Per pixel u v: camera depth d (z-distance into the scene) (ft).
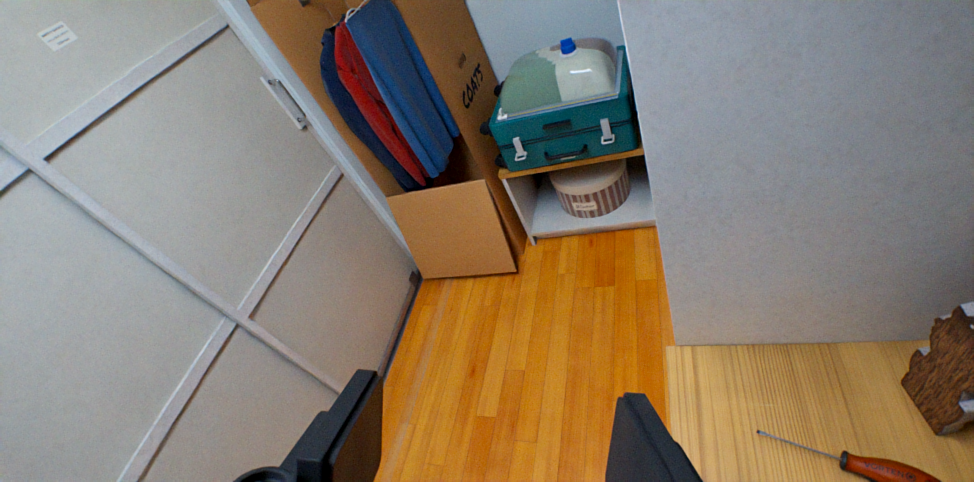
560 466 4.264
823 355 1.464
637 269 5.549
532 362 5.209
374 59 4.964
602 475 4.060
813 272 1.244
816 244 1.161
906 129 0.868
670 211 1.183
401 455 5.011
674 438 1.476
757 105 0.905
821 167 0.981
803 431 1.337
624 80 4.572
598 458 4.180
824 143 0.935
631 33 0.850
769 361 1.524
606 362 4.843
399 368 5.935
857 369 1.391
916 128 0.861
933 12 0.702
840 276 1.233
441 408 5.248
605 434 4.312
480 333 5.818
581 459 4.234
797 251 1.195
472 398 5.182
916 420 1.232
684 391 1.571
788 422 1.371
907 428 1.229
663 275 5.335
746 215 1.137
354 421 0.312
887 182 0.971
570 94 4.640
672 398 1.570
